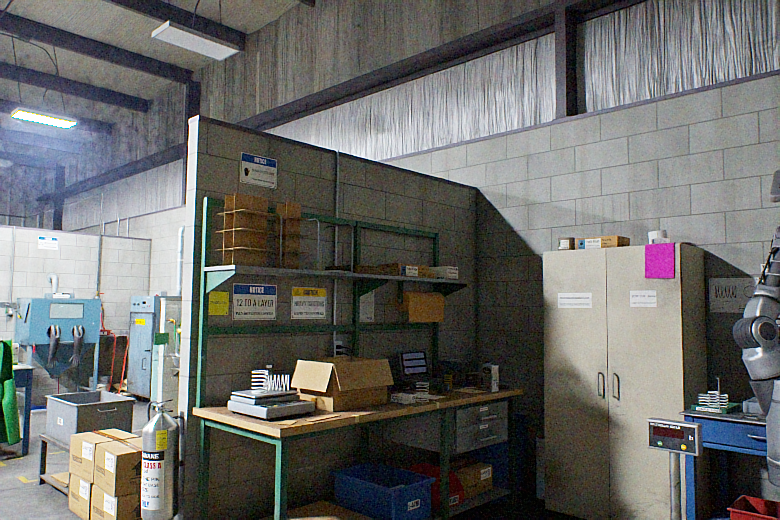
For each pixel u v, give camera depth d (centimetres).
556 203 461.4
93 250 884.9
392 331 431.5
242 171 346.3
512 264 485.3
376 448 414.7
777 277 246.9
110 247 902.8
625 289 372.8
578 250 396.2
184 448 315.0
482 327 501.6
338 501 354.0
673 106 405.4
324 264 388.1
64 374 849.0
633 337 367.5
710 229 384.5
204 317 317.5
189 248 325.1
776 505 329.9
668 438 241.2
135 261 929.2
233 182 341.9
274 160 363.0
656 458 353.6
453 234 488.7
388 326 420.1
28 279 821.5
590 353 385.9
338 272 347.5
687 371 352.2
